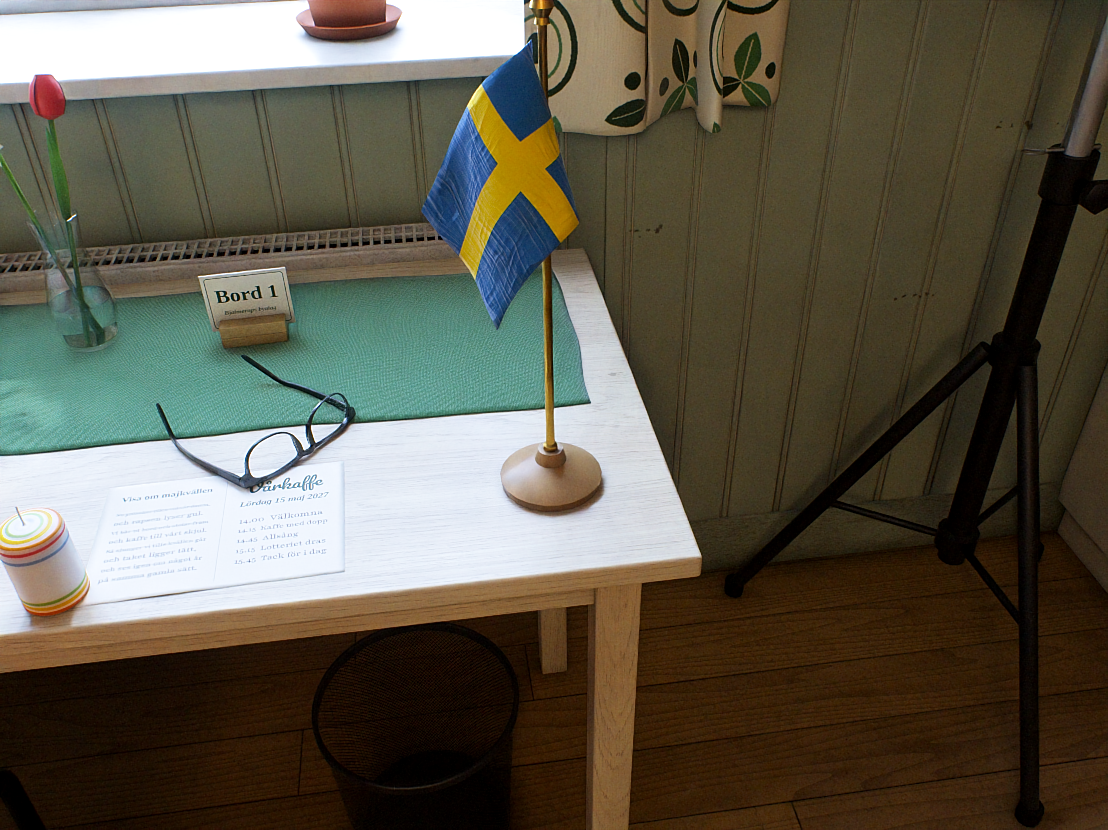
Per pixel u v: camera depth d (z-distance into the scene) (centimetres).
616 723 99.2
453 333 110.5
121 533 84.6
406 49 115.5
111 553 82.7
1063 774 147.0
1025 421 131.2
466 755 147.7
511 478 87.7
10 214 126.7
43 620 76.7
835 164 139.2
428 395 100.6
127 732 155.3
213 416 98.1
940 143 139.6
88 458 93.2
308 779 148.1
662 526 84.4
